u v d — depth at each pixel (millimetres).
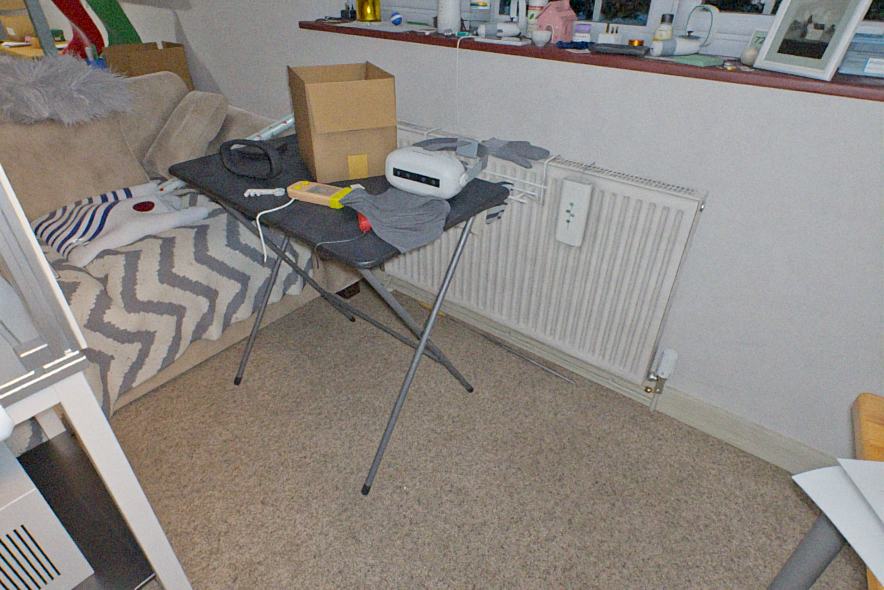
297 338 1896
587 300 1482
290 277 1773
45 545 849
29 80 1666
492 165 1490
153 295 1423
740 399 1443
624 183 1268
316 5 1841
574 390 1686
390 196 1159
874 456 687
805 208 1147
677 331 1472
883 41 1017
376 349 1848
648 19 1353
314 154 1188
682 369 1515
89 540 995
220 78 2341
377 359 1802
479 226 1373
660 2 1310
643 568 1193
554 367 1780
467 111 1591
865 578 1181
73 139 1726
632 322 1427
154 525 859
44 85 1637
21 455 1161
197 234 1579
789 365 1318
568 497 1349
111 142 1820
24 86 1578
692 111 1203
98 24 2845
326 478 1388
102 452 737
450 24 1551
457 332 1939
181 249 1507
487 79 1500
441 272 1815
